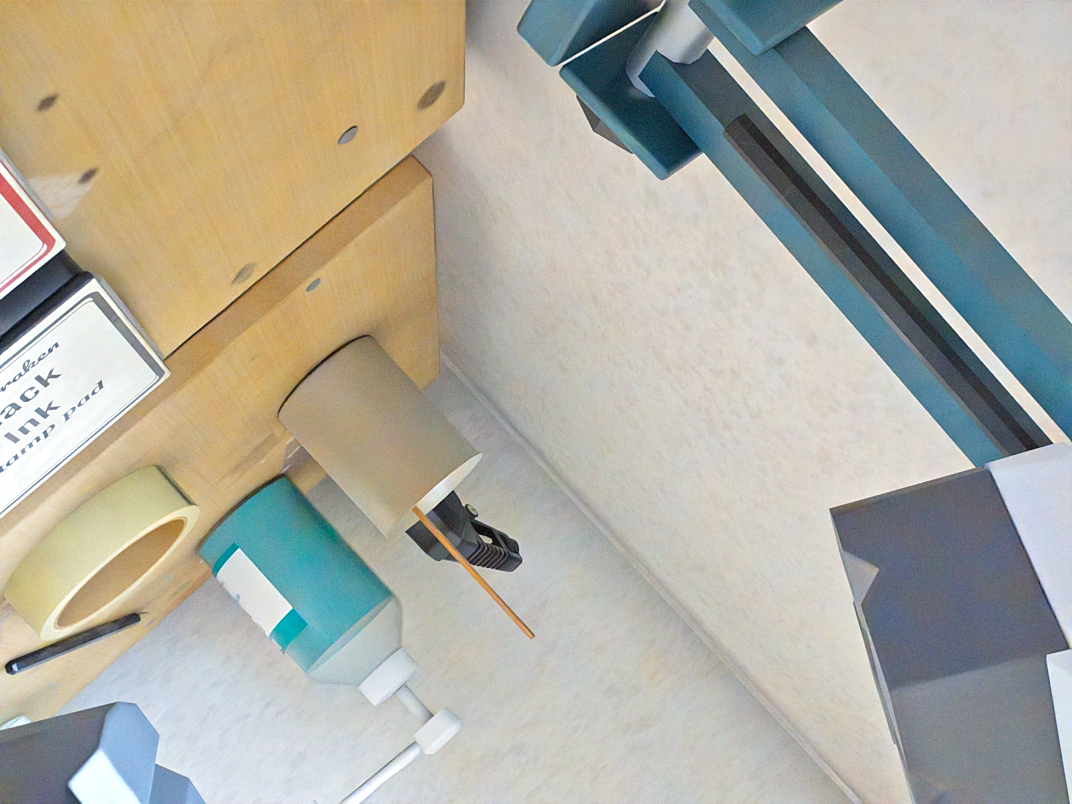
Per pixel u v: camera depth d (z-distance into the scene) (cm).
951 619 8.5
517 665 107.7
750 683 108.3
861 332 26.0
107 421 49.5
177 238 46.6
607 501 102.1
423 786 105.7
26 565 68.8
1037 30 29.8
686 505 84.1
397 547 108.7
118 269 45.1
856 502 9.5
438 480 79.5
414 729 106.4
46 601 68.9
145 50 36.0
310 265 67.8
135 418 65.9
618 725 107.4
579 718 107.3
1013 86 31.7
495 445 110.7
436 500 85.7
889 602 8.7
